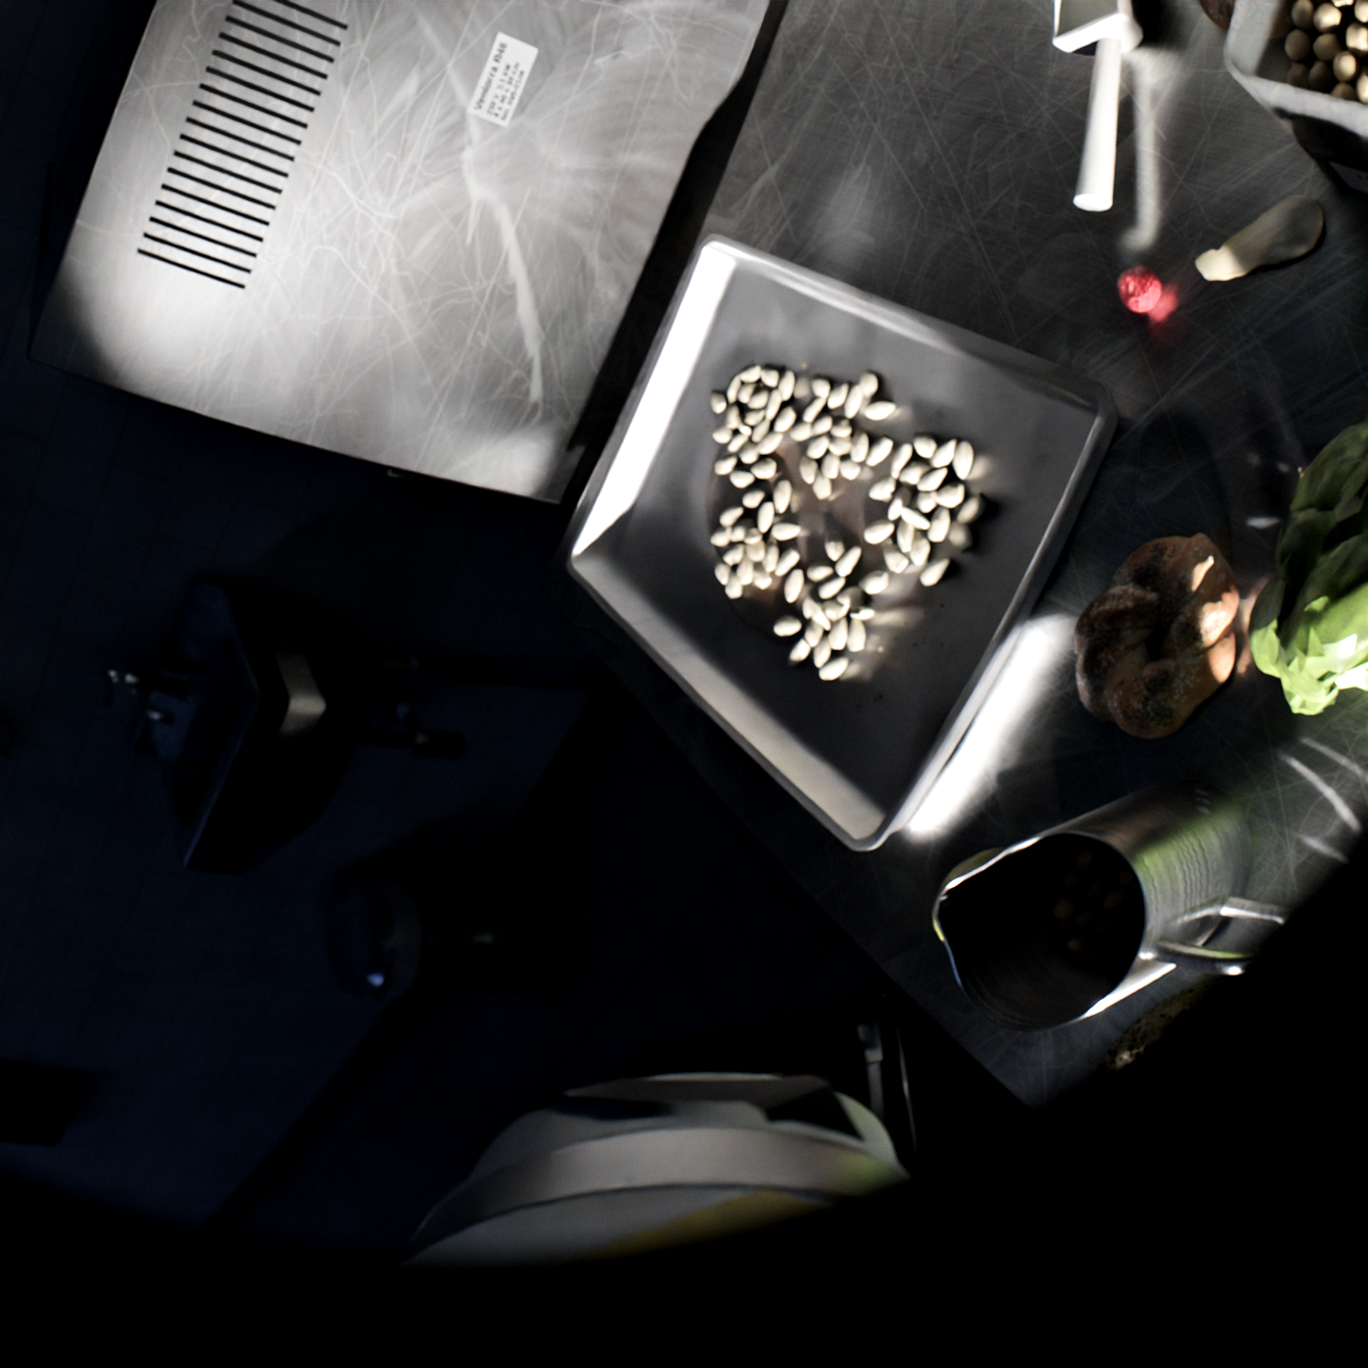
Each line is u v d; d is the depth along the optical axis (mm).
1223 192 420
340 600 1630
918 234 610
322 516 1600
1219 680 303
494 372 818
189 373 740
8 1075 1531
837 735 492
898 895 397
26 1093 1457
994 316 533
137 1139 1673
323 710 1309
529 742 1802
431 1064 1712
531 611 1753
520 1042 1553
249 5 723
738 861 1421
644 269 850
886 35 699
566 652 1793
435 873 1789
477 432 820
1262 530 331
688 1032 1260
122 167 709
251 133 735
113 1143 1652
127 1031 1616
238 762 1277
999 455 488
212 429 1526
